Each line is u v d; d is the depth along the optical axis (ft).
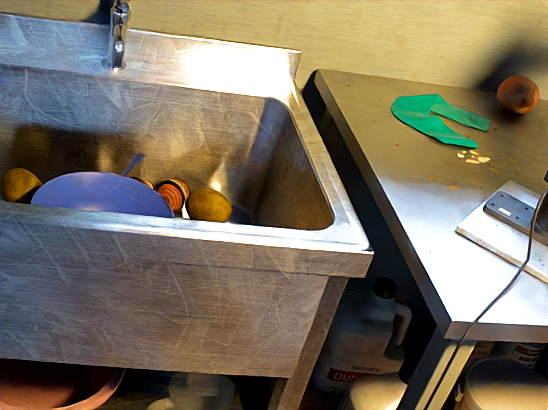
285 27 4.758
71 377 5.054
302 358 3.805
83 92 4.525
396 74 4.974
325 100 4.653
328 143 4.908
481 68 4.987
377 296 5.122
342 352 5.177
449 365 2.902
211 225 3.361
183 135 4.706
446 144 4.217
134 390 5.058
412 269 3.277
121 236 3.245
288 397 3.953
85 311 3.480
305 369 3.849
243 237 3.312
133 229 3.240
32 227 3.194
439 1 4.723
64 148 4.693
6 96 4.503
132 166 4.337
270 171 4.677
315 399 5.329
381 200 3.684
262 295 3.494
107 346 3.604
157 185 4.863
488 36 4.868
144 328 3.557
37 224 3.187
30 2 4.575
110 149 4.718
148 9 4.645
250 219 4.851
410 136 4.228
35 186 4.429
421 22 4.792
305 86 4.981
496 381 4.824
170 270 3.383
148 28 4.709
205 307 3.511
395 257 5.790
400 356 5.281
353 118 4.306
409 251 3.326
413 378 3.334
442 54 4.917
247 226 3.398
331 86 4.646
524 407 4.649
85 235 3.231
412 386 3.333
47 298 3.427
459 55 4.928
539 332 2.966
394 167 3.884
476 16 4.790
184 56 4.760
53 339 3.561
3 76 4.442
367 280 5.893
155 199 4.354
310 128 4.325
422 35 4.839
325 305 3.625
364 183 5.411
